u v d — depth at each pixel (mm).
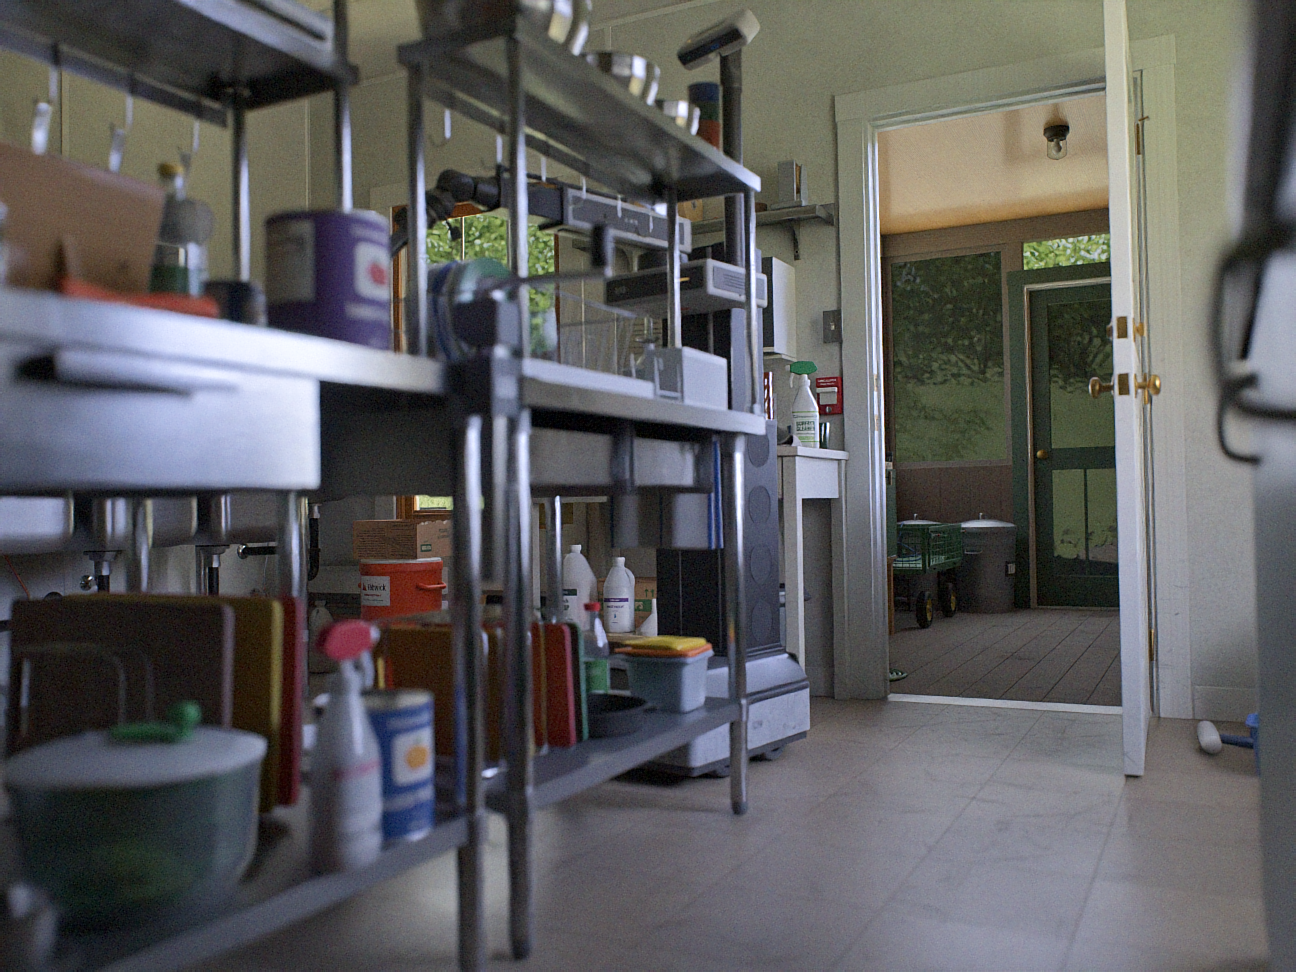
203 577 4398
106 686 1602
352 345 1399
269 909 1259
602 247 1458
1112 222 2766
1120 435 2754
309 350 1277
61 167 1352
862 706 3779
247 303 1491
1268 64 519
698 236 4241
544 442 1902
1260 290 1286
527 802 1709
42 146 1582
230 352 1175
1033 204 6766
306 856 1422
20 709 1700
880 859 2158
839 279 3989
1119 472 2754
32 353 982
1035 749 3079
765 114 4122
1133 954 1682
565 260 4487
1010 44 3728
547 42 1750
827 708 3755
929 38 3850
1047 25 3674
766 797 2631
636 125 2178
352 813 1354
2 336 965
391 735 1475
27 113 3921
